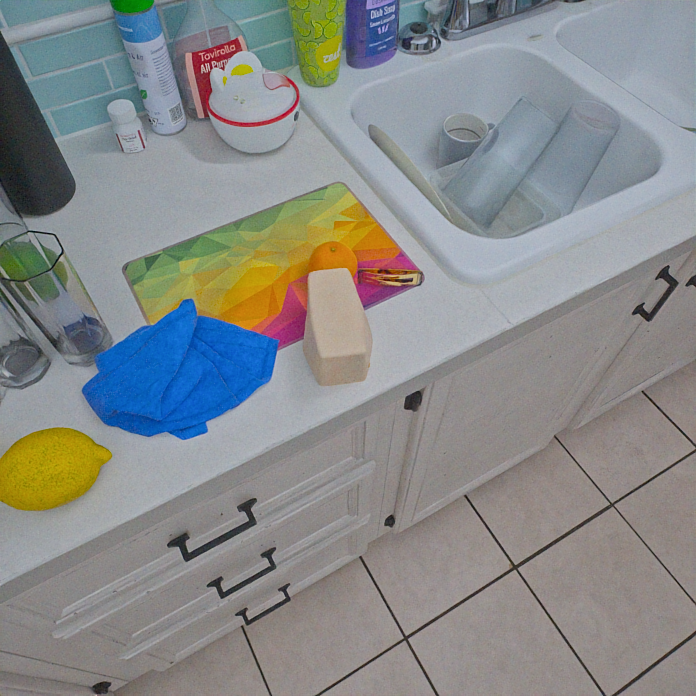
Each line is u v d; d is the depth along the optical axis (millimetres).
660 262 778
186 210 798
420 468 1021
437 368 662
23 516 559
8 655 766
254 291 715
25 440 533
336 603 1358
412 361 657
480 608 1350
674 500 1492
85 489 545
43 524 555
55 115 857
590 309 874
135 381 610
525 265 726
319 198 809
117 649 916
